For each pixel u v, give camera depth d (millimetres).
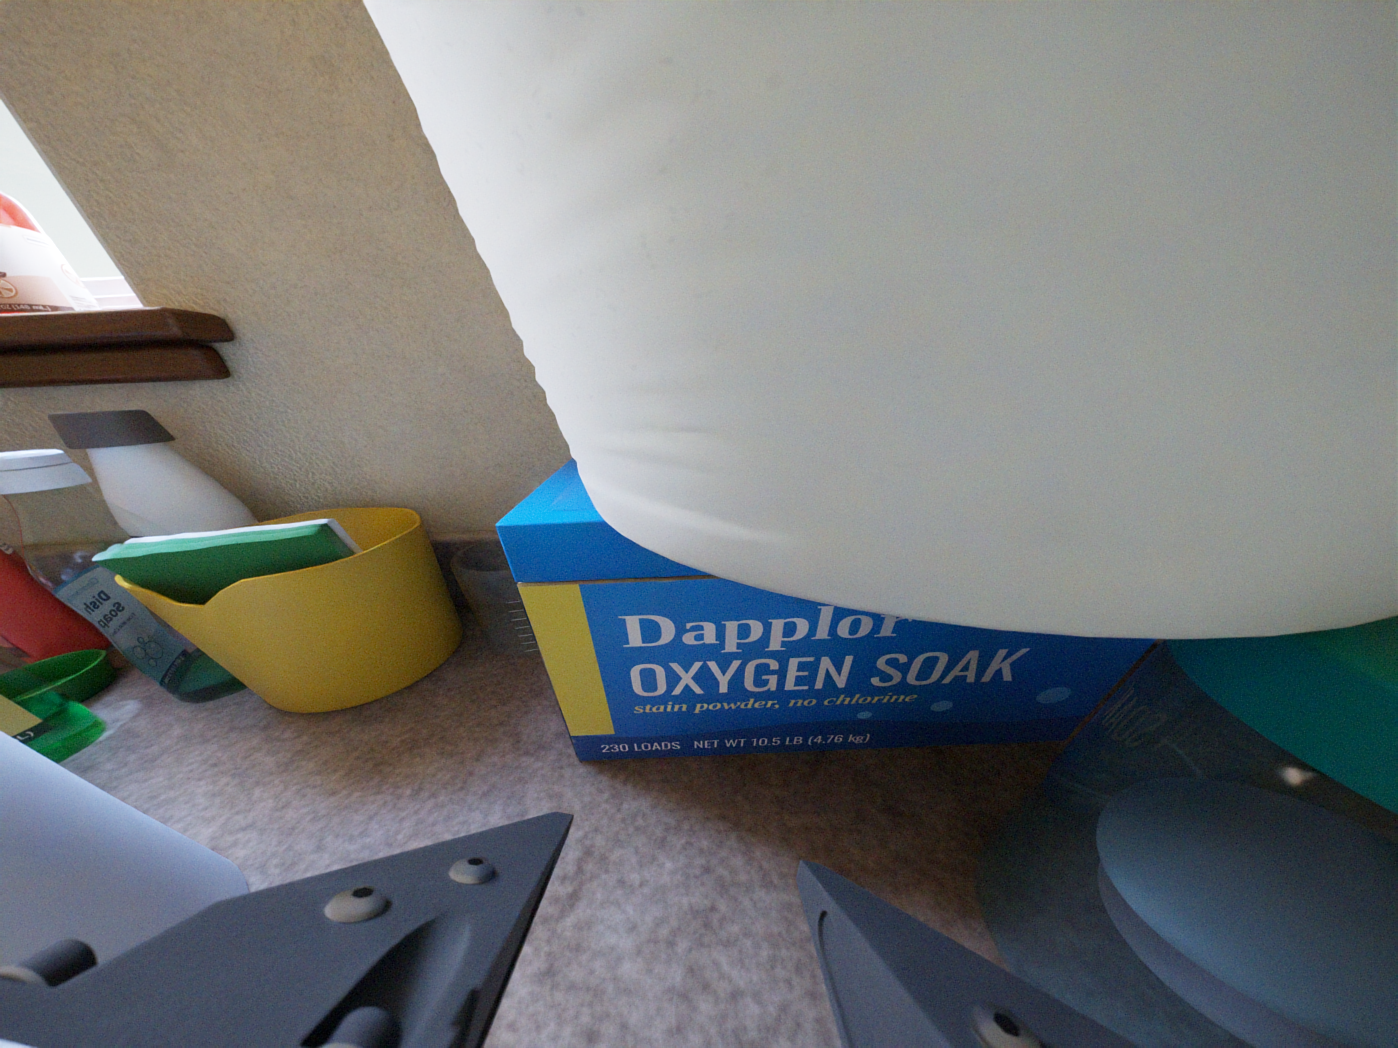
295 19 205
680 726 212
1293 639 72
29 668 299
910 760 222
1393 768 61
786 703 203
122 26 206
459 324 282
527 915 57
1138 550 53
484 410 315
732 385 57
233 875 172
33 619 308
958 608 67
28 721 227
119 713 279
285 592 216
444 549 366
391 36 67
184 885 144
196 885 149
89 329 250
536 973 147
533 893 56
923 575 64
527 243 66
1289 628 61
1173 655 96
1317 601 56
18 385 290
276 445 332
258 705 282
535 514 150
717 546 83
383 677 275
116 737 259
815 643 178
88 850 121
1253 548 50
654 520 92
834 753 228
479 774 224
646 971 146
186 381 303
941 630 175
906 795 204
